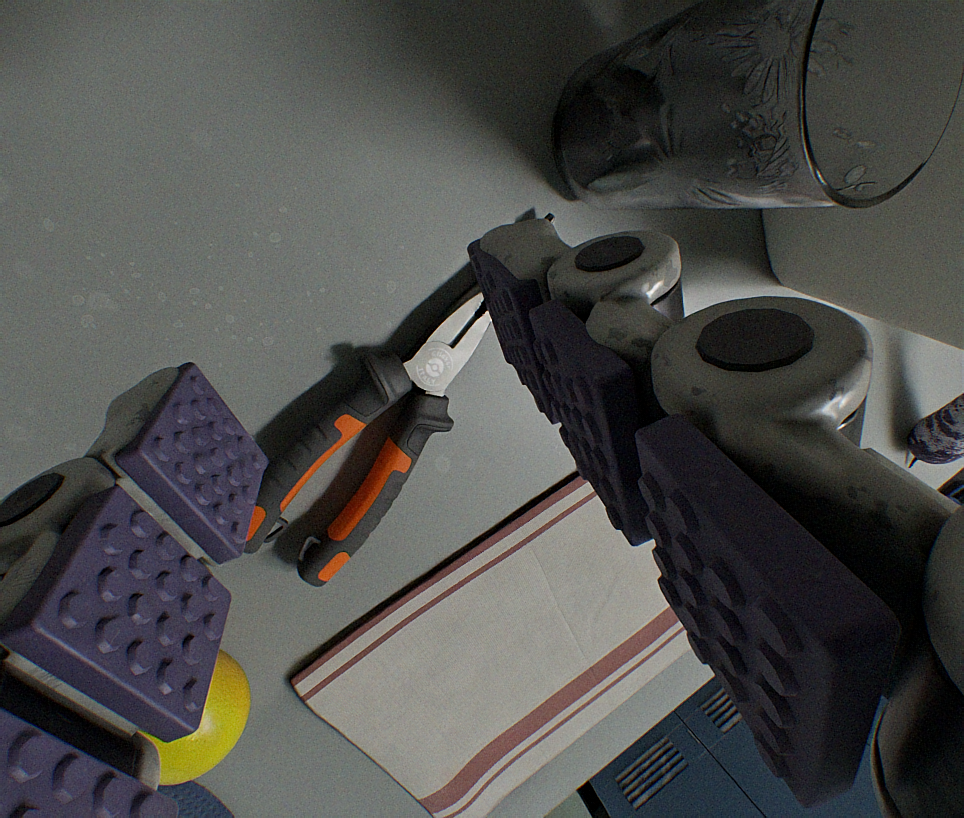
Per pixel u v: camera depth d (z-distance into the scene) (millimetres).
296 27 209
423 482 303
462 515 321
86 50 186
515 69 250
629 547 386
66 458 224
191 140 207
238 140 214
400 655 328
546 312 54
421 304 268
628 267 53
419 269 262
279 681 306
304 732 325
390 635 320
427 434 271
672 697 490
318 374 258
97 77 190
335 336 255
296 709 317
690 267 332
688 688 496
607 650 416
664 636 440
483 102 248
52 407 216
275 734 317
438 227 259
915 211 247
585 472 60
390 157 240
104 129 195
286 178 225
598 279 54
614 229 301
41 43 180
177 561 60
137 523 55
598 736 460
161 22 192
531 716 403
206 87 204
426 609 326
